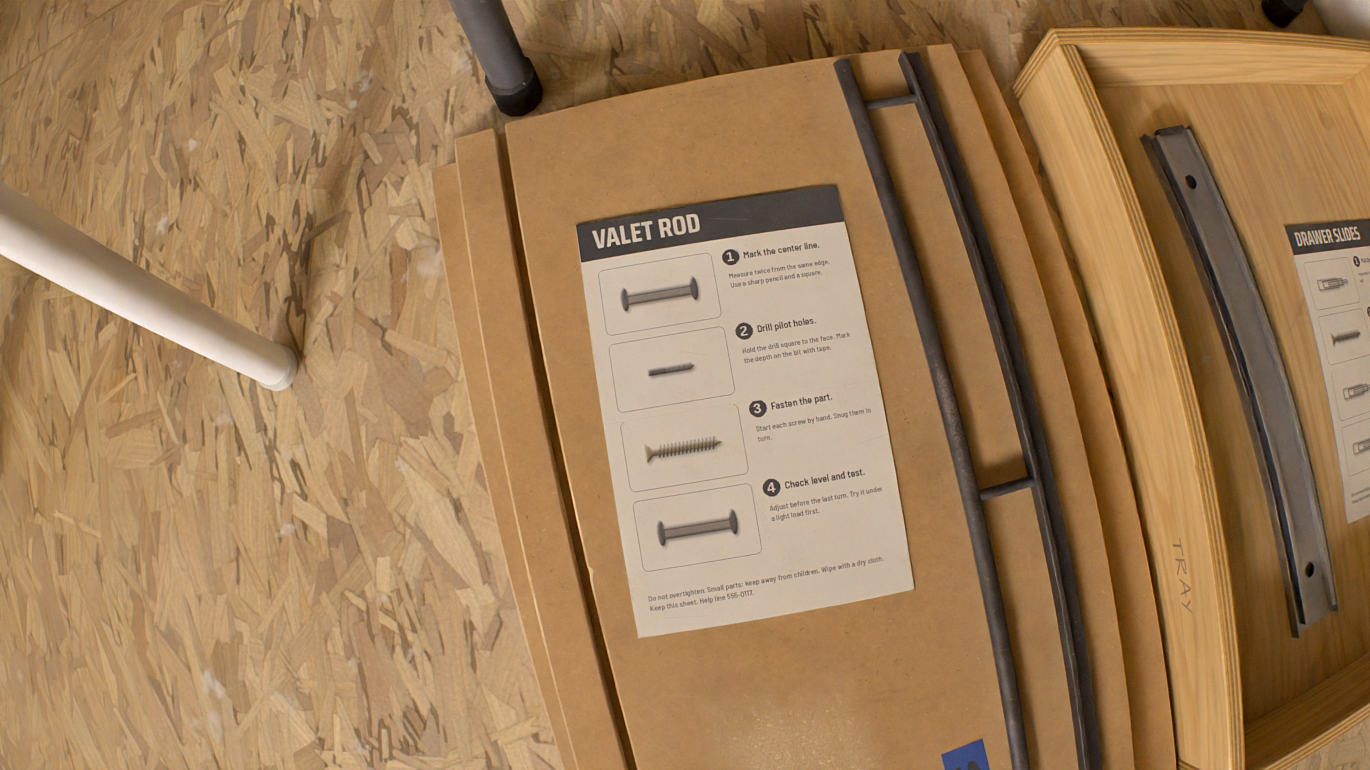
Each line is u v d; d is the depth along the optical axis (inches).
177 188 18.16
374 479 17.04
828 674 14.90
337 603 16.69
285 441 17.19
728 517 15.28
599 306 15.84
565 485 15.85
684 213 16.06
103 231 18.10
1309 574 15.75
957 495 15.29
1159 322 14.25
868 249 15.94
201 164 18.22
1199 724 14.31
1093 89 14.86
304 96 18.37
